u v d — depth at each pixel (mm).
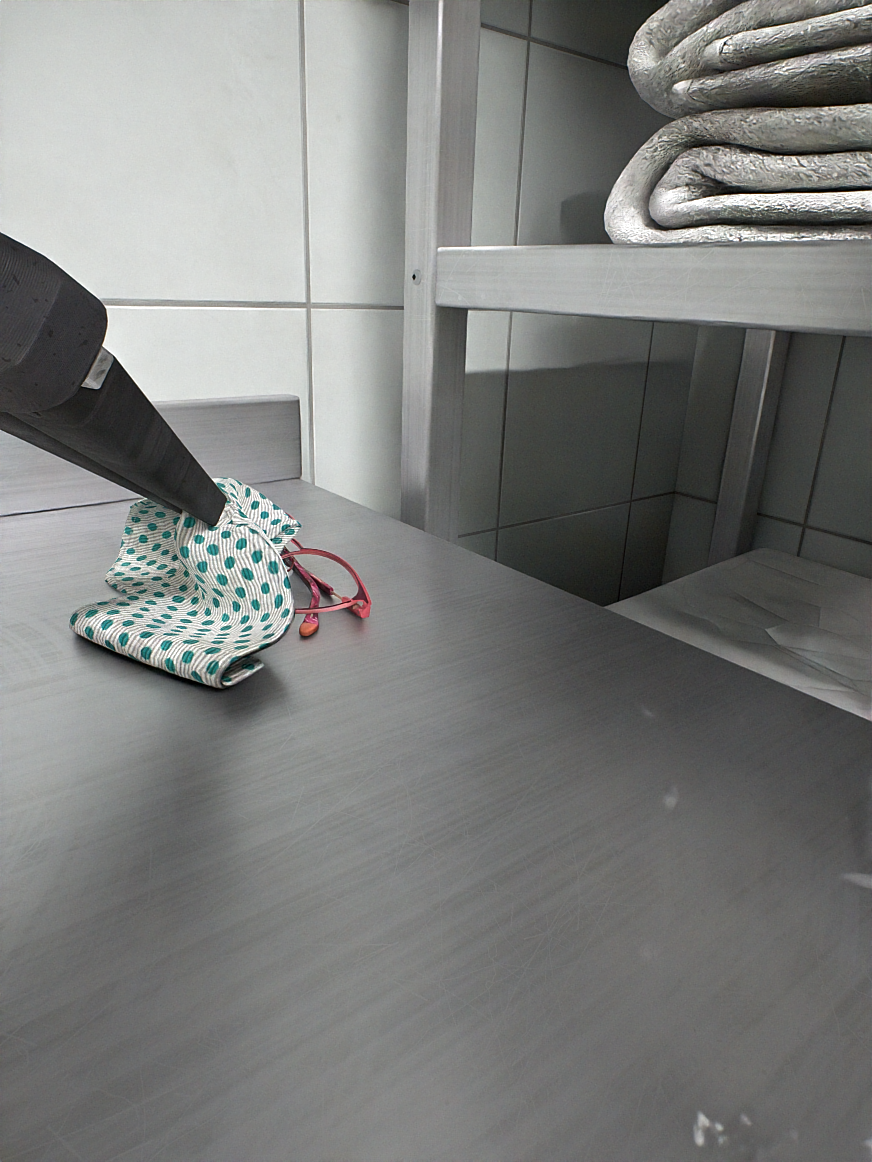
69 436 229
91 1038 150
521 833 211
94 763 234
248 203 516
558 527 807
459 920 181
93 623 302
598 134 682
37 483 468
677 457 899
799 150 417
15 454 456
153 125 468
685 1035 155
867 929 183
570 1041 153
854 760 250
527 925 181
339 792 225
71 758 236
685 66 446
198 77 475
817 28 374
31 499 468
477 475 715
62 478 476
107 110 451
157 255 491
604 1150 134
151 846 201
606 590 892
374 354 610
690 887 194
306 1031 153
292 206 534
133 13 444
